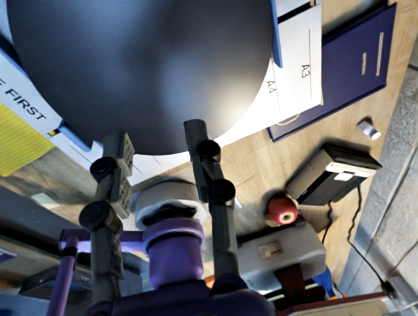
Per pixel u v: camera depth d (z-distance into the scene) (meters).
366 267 1.065
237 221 0.613
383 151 0.590
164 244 0.370
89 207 0.092
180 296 0.064
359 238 0.999
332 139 0.452
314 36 0.234
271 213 0.532
